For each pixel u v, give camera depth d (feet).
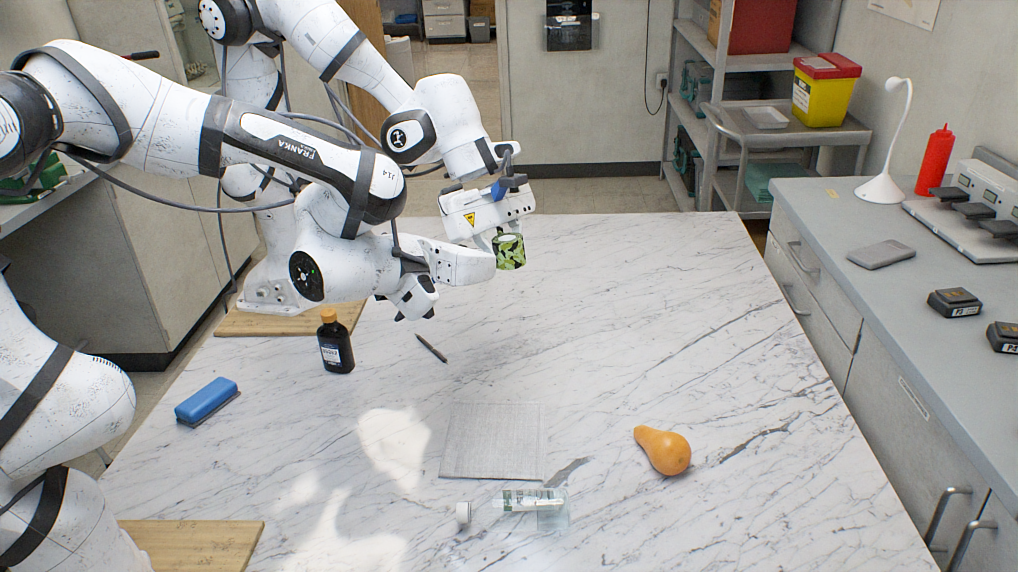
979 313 4.211
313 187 2.921
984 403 3.512
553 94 13.454
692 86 11.621
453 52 25.909
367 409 4.114
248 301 5.121
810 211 5.575
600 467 3.625
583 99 13.481
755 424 3.861
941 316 4.200
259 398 4.250
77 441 2.397
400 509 3.437
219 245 10.085
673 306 4.962
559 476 3.582
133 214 8.035
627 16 12.656
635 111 13.562
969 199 5.240
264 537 3.327
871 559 3.083
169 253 8.769
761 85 12.041
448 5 26.397
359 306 5.072
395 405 4.134
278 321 4.940
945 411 3.519
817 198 5.790
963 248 4.816
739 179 7.963
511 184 3.540
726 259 5.538
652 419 3.931
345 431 3.954
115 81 2.344
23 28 9.138
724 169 11.046
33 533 2.447
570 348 4.565
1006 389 3.598
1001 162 5.645
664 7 12.552
